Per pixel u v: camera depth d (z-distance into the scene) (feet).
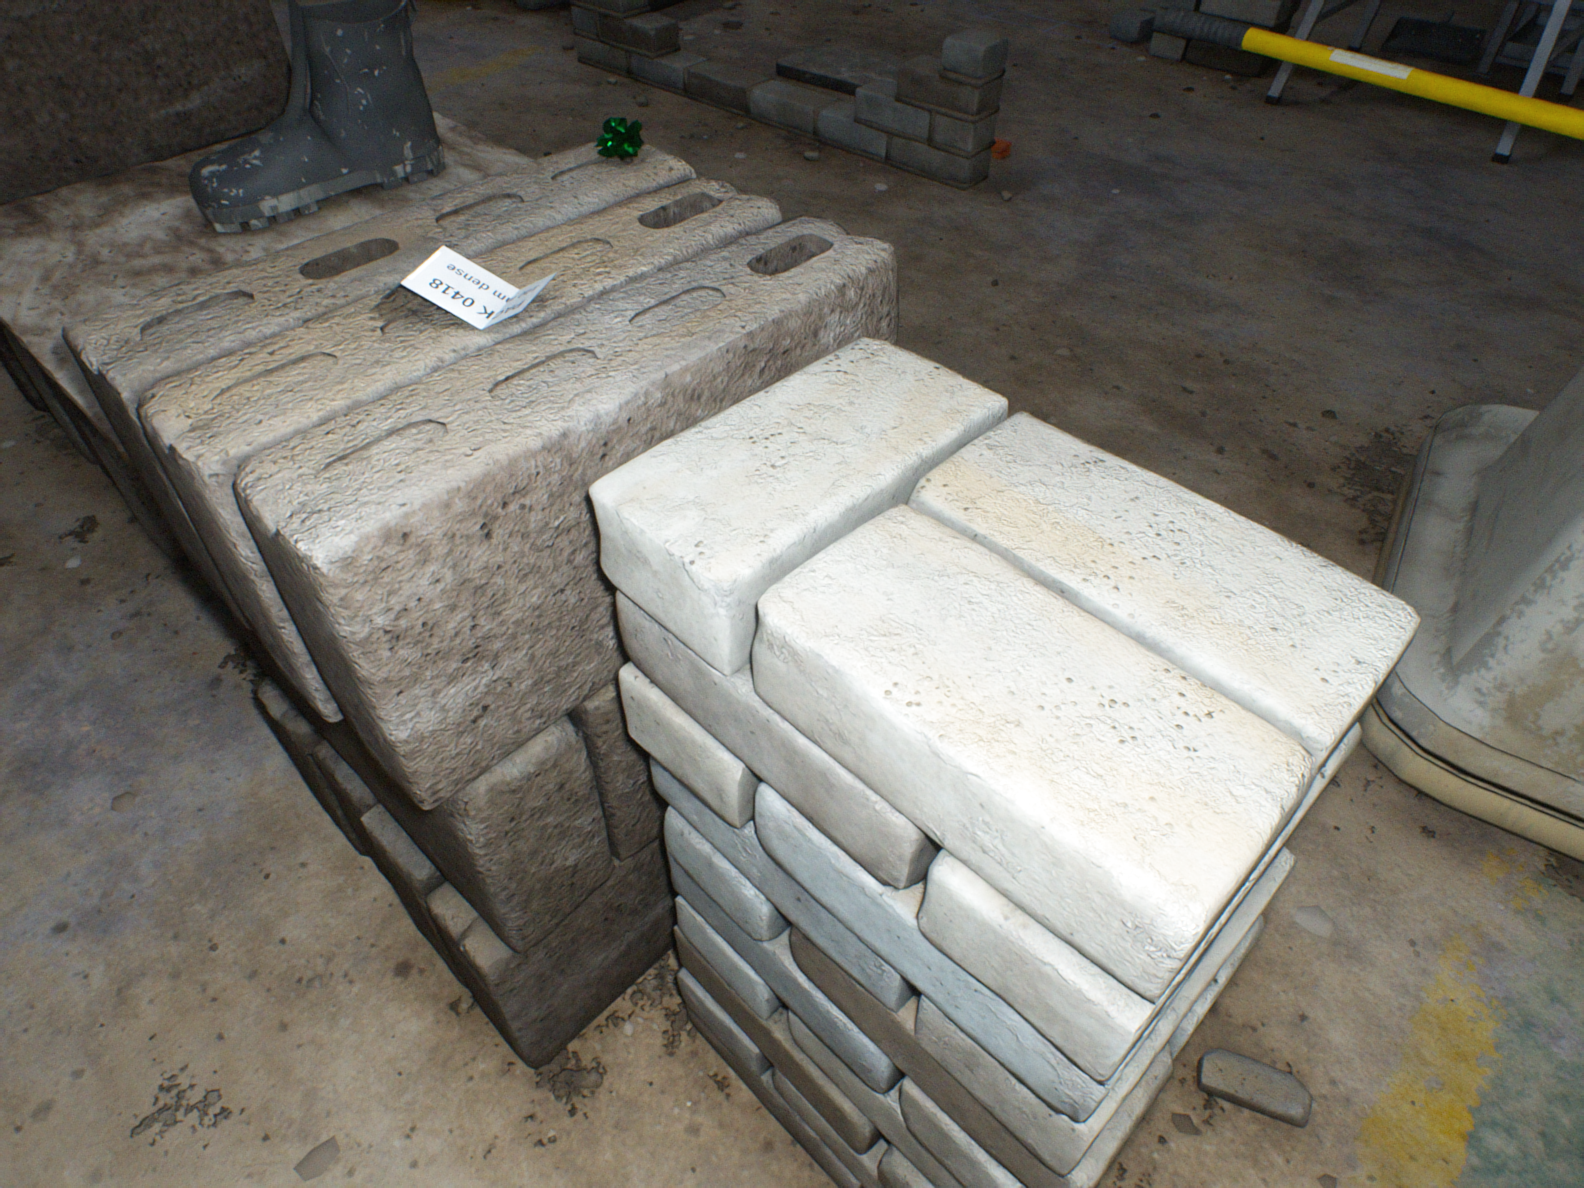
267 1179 2.776
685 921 2.508
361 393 1.800
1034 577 1.473
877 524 1.523
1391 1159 2.824
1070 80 9.137
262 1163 2.804
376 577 1.584
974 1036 1.579
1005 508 1.551
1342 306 6.234
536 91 8.874
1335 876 3.449
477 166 4.106
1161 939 1.106
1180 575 1.447
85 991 3.147
